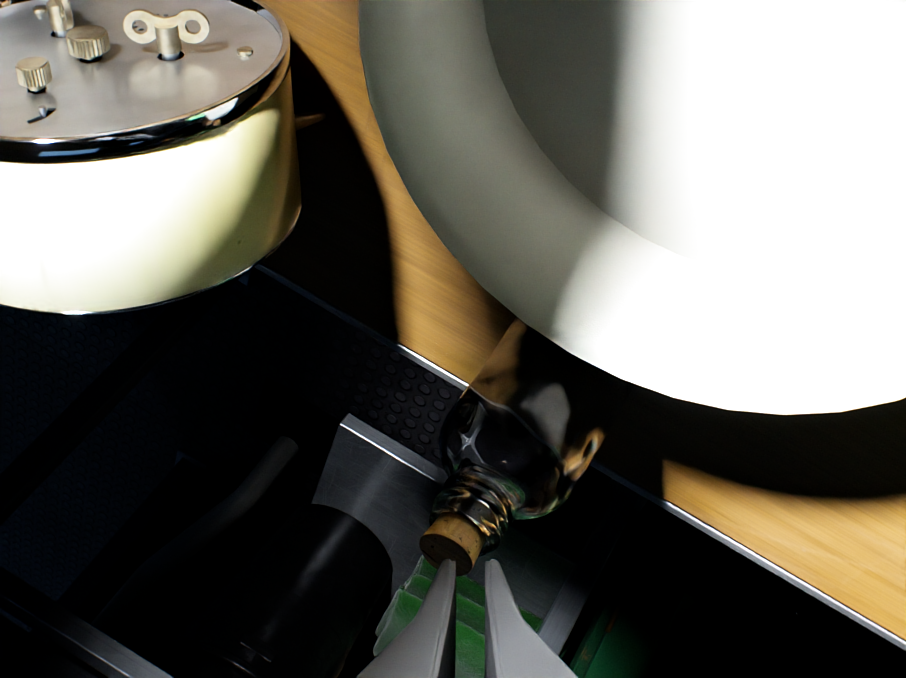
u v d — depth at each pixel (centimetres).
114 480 245.4
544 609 179.8
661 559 184.6
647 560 183.8
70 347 223.5
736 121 32.5
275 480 201.0
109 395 166.9
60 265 31.9
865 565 40.7
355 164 39.8
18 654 146.4
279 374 201.5
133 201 31.2
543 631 162.8
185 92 32.5
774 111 31.8
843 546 40.6
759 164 33.0
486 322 41.5
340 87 38.1
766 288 34.8
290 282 44.8
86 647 145.0
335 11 36.5
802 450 38.9
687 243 35.5
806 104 31.3
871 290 32.9
